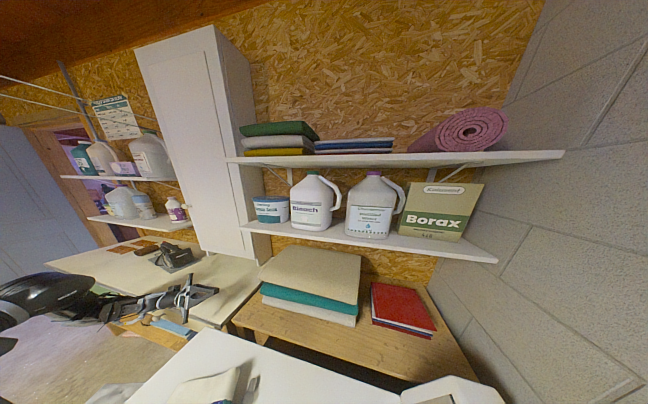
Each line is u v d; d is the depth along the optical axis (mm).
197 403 290
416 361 386
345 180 608
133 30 630
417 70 436
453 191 387
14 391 767
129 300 436
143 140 613
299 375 346
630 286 195
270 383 332
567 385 236
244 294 595
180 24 573
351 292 412
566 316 247
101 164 739
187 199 697
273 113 588
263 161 410
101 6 629
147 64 506
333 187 482
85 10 654
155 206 1015
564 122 281
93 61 725
